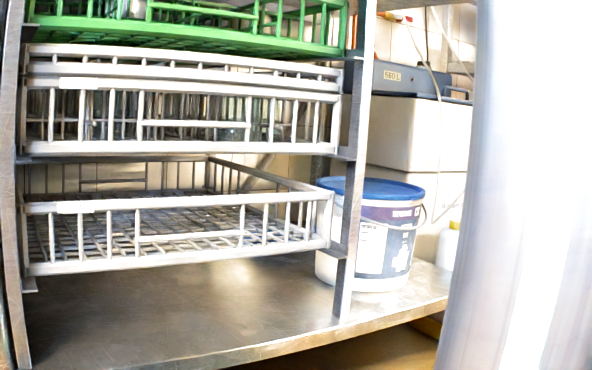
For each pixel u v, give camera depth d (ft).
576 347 0.612
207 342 2.331
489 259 0.706
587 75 0.582
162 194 3.833
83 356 2.026
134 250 2.392
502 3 0.660
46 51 1.803
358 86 2.552
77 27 1.857
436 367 0.819
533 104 0.641
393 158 4.446
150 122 2.115
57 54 1.839
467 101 4.580
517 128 0.662
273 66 2.387
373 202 3.037
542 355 0.647
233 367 3.318
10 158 1.678
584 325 0.604
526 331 0.664
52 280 2.865
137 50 2.016
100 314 2.493
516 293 0.676
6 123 1.647
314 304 2.924
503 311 0.690
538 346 0.650
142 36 2.291
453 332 0.769
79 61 3.838
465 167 4.735
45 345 2.056
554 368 0.633
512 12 0.647
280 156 5.073
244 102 2.836
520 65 0.648
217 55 2.230
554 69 0.613
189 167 4.562
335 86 2.606
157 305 2.711
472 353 0.728
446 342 0.787
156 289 2.949
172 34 2.092
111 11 2.106
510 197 0.677
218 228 2.963
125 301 2.711
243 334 2.457
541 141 0.638
